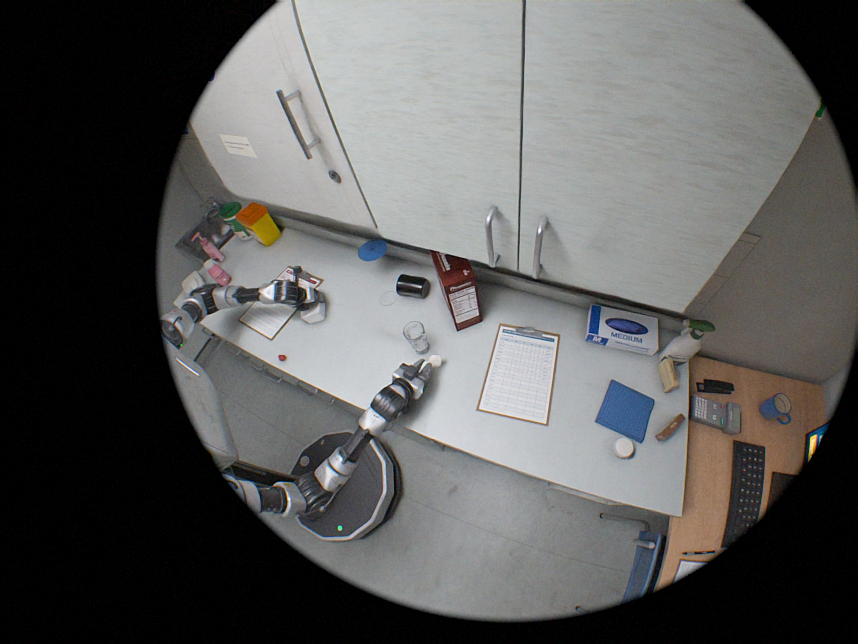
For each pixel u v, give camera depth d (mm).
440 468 1577
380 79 427
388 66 408
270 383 1846
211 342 1935
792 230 707
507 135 438
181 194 1528
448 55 375
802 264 765
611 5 283
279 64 474
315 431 1674
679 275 532
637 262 541
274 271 1295
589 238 535
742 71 284
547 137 421
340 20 371
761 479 880
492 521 1419
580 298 1140
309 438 1647
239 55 473
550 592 1204
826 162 556
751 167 356
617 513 1428
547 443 877
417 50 380
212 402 637
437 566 1280
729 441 992
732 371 1159
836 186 579
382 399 785
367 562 1266
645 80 328
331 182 679
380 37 378
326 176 669
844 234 648
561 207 504
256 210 1288
